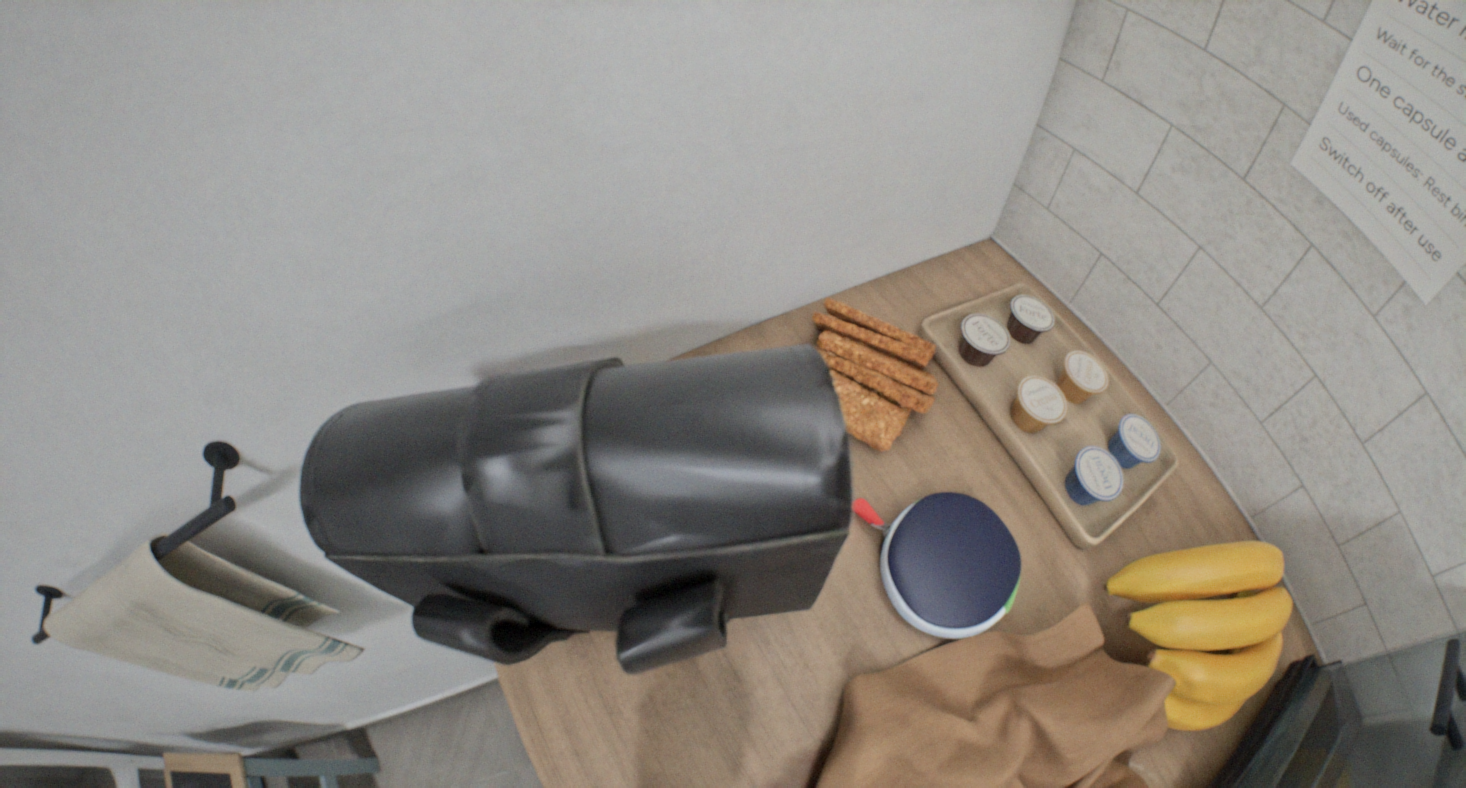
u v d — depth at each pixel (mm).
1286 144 168
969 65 288
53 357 74
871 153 324
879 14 229
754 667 267
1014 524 314
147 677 255
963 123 337
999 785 191
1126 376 390
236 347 175
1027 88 331
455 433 152
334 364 229
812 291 425
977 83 306
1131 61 252
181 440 176
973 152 372
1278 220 202
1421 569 112
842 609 286
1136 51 242
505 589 164
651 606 162
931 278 455
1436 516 103
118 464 139
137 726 289
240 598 265
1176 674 198
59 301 68
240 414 202
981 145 369
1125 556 294
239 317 167
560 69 184
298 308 190
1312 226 175
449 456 149
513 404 154
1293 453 242
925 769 200
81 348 90
